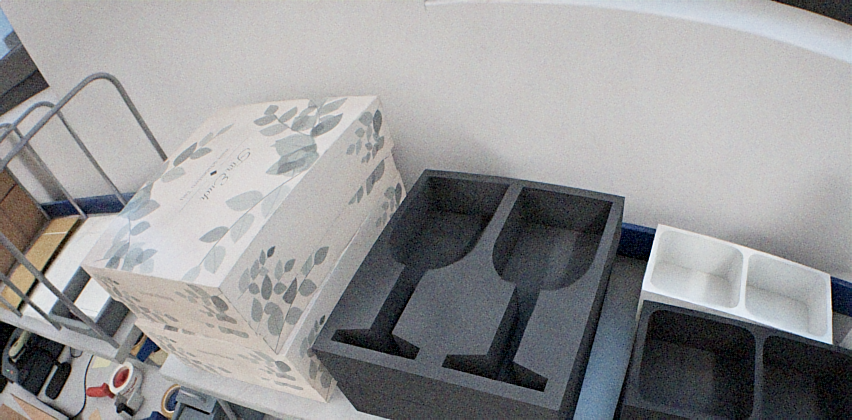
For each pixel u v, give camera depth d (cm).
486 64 43.2
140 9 38.6
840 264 50.3
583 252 50.4
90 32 41.2
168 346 51.9
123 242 38.8
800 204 45.7
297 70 48.0
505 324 42.8
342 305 43.7
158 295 39.0
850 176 39.6
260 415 115.2
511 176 57.1
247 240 35.3
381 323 44.0
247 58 46.8
